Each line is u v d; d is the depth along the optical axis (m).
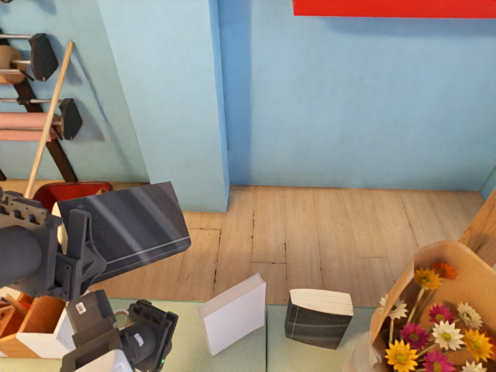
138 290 1.829
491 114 1.904
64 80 1.856
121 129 2.077
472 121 1.940
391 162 2.180
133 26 1.391
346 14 1.271
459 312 0.441
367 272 1.902
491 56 1.674
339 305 0.629
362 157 2.160
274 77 1.800
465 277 0.442
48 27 1.657
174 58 1.482
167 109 1.668
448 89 1.807
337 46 1.670
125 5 1.335
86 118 2.029
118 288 1.836
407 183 2.304
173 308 0.815
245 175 2.310
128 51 1.467
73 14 1.609
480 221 0.525
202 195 2.093
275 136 2.071
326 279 1.873
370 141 2.069
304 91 1.851
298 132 2.044
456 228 2.111
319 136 2.058
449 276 0.444
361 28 1.605
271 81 1.817
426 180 2.278
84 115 2.014
